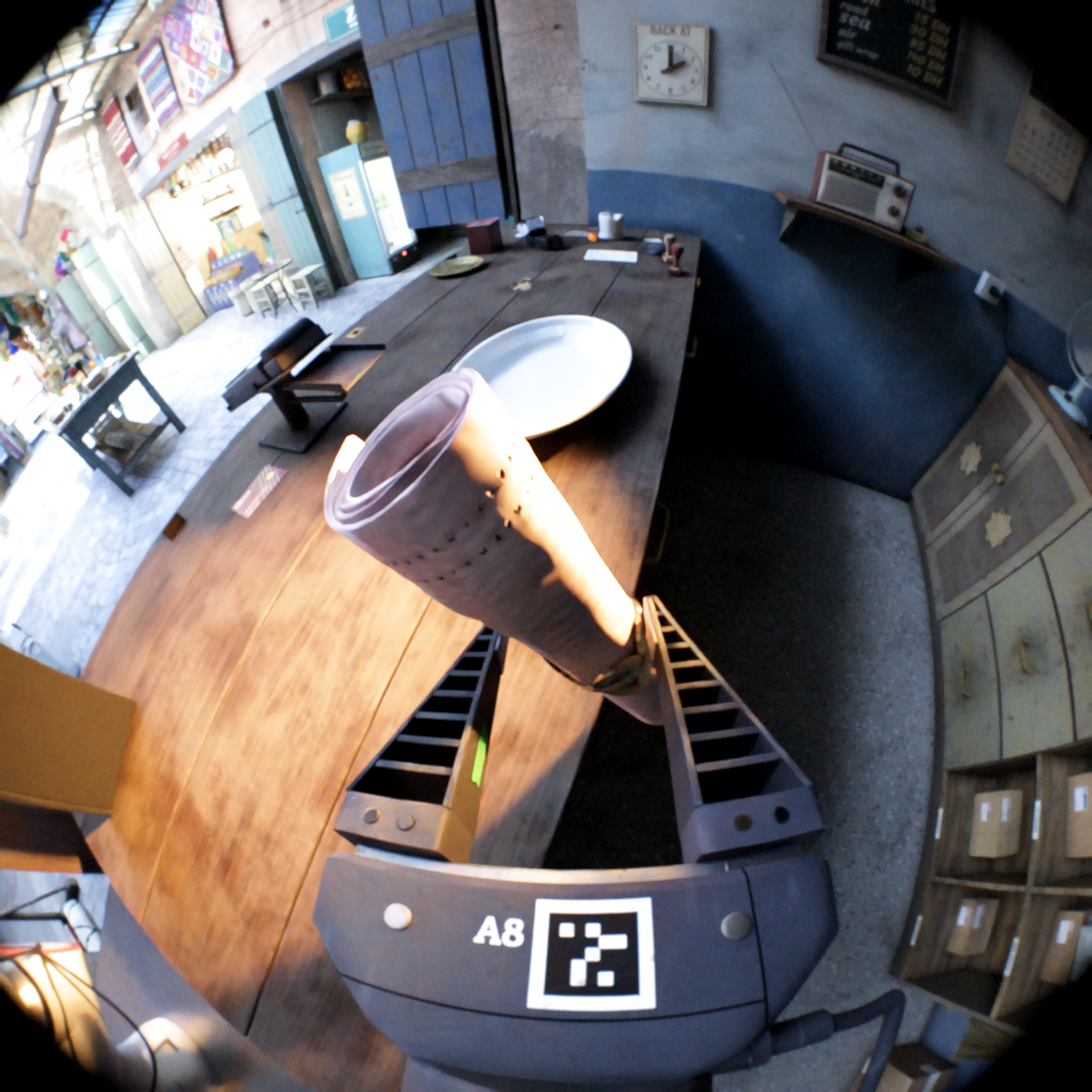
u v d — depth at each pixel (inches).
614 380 17.07
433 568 3.52
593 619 5.13
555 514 4.13
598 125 27.98
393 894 2.25
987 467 30.33
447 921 2.07
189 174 105.38
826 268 31.93
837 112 16.52
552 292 26.30
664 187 32.34
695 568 50.02
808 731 36.70
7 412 131.73
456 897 2.25
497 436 3.25
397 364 22.26
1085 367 13.53
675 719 3.98
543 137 30.96
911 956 15.21
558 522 4.19
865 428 46.40
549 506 4.02
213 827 8.77
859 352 38.10
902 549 47.52
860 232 26.17
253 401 88.31
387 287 121.99
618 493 15.05
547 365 19.75
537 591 4.14
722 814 2.77
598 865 32.22
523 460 3.61
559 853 33.32
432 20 18.09
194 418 91.24
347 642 12.60
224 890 7.50
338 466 4.18
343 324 107.19
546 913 2.10
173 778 9.63
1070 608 15.11
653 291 25.63
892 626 41.46
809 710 38.02
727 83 19.14
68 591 59.52
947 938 14.45
